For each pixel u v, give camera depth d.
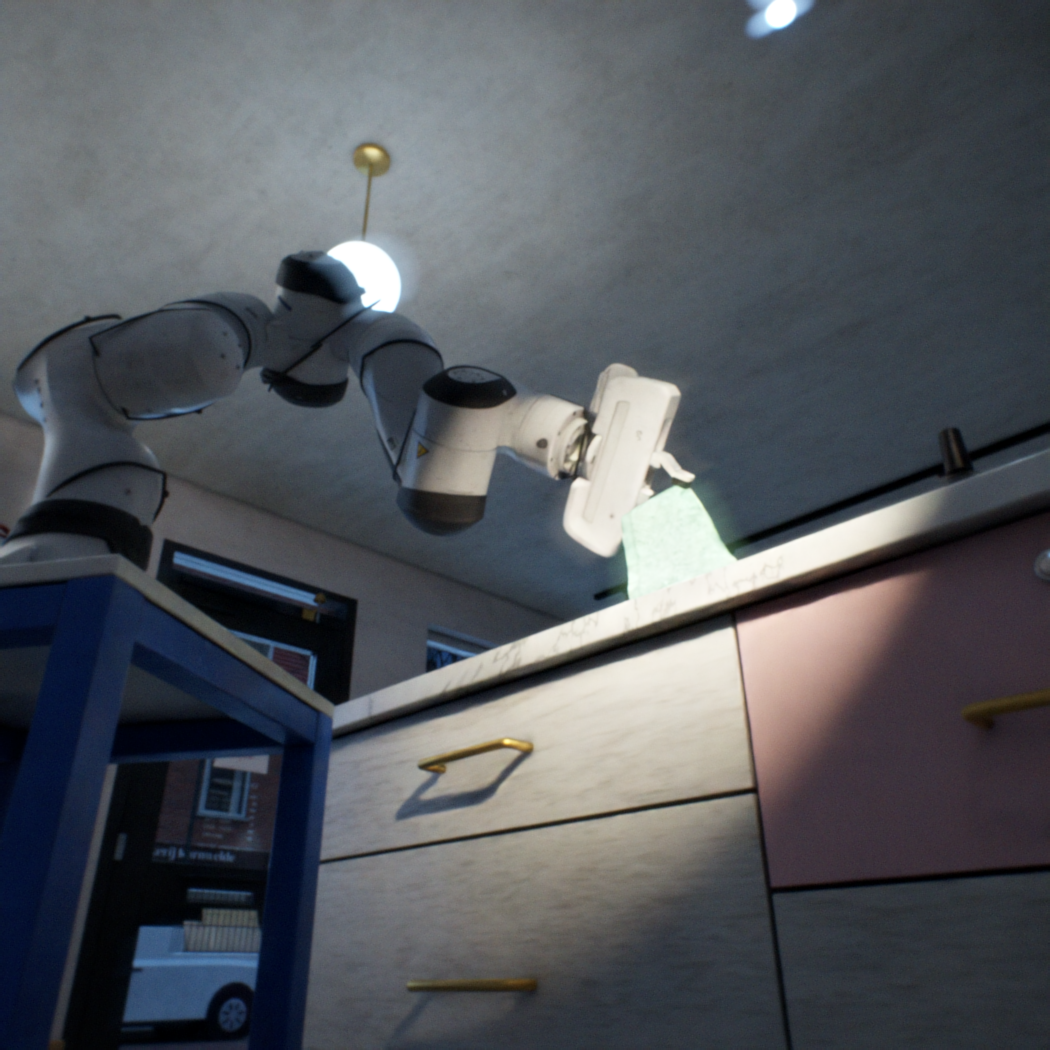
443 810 0.887
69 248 2.661
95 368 0.905
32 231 2.599
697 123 2.296
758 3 2.016
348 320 1.163
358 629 4.297
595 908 0.715
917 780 0.568
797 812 0.619
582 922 0.720
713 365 3.203
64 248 2.660
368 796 0.985
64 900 0.516
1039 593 0.552
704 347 3.111
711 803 0.670
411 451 0.949
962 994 0.511
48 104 2.226
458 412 0.907
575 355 3.143
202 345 0.893
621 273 2.780
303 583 4.158
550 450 0.955
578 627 0.806
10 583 0.608
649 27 2.064
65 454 0.842
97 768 0.556
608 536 0.961
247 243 2.650
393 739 0.987
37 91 2.193
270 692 0.799
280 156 2.373
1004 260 2.750
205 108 2.241
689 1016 0.627
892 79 2.191
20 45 2.086
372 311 1.186
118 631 0.591
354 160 2.365
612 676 0.784
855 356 3.166
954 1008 0.511
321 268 1.162
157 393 0.906
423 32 2.068
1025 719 0.535
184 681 0.693
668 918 0.664
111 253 2.681
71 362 0.906
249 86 2.187
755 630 0.693
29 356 0.930
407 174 2.431
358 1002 0.884
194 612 0.685
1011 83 2.204
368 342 1.110
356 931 0.923
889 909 0.554
